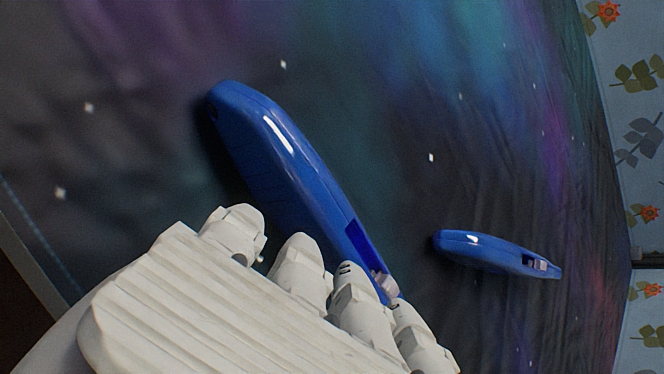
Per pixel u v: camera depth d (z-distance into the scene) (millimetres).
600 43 695
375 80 283
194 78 193
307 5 245
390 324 130
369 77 279
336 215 192
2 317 806
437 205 324
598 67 716
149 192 175
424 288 305
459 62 366
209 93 184
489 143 394
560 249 516
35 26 147
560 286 510
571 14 649
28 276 161
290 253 129
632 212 810
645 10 635
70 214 153
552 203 505
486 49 407
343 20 266
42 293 163
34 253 143
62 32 154
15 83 142
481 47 399
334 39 259
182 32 190
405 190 297
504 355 390
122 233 166
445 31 354
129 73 172
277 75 226
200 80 195
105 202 162
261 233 134
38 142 147
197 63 194
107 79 165
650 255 827
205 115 196
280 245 220
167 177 181
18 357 819
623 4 647
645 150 742
